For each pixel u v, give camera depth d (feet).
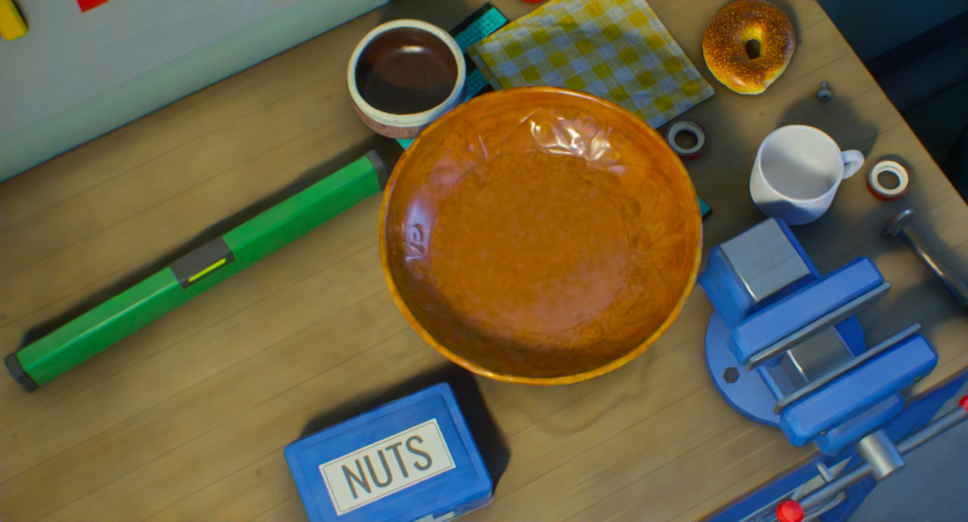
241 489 4.655
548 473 4.705
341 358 4.826
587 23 5.308
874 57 8.351
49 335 4.651
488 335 4.602
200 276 4.774
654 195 4.737
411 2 5.335
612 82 5.219
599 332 4.617
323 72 5.217
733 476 4.721
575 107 4.757
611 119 4.744
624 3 5.349
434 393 4.607
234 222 4.993
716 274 4.668
